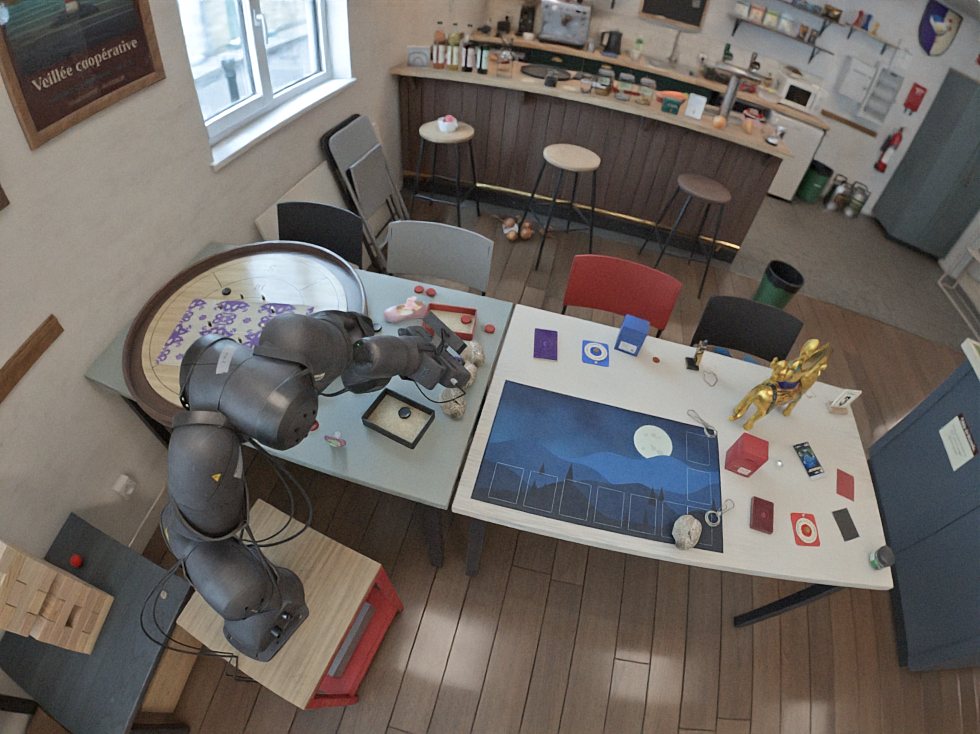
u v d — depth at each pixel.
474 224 3.014
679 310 2.642
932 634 1.190
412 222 1.557
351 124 2.137
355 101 2.235
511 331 1.326
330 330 0.688
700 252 3.086
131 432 1.293
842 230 3.884
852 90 3.365
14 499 0.832
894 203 3.858
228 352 0.545
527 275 2.696
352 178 2.169
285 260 1.416
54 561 0.927
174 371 1.073
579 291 1.611
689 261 2.956
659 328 1.612
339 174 2.200
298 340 0.604
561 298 2.588
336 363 0.700
